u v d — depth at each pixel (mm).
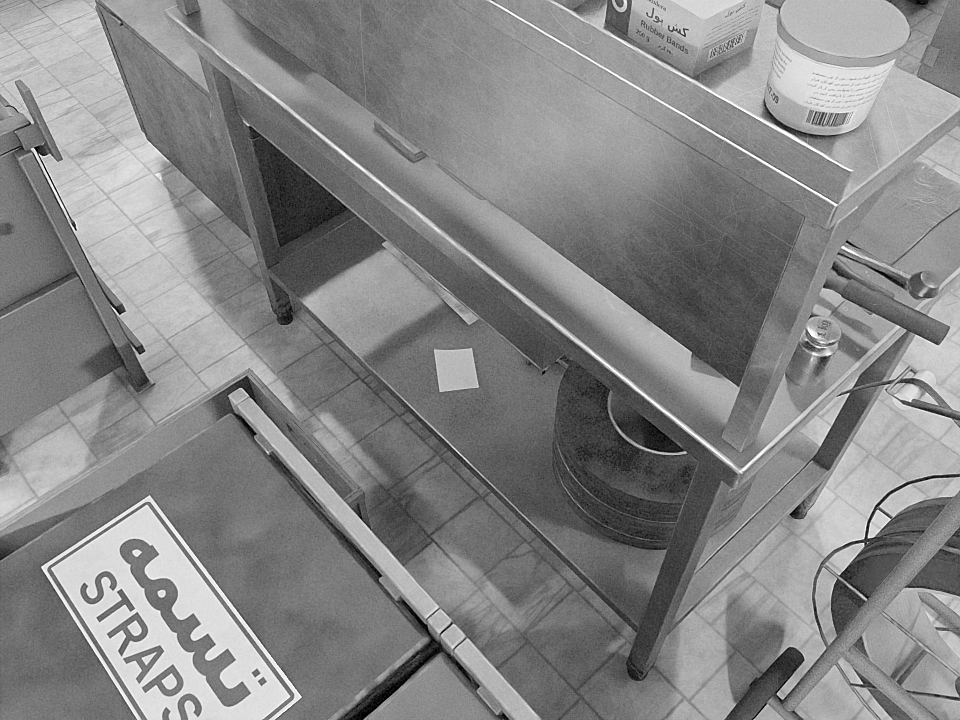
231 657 889
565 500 1750
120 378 2220
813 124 765
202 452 1039
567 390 1685
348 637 901
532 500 1751
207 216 2582
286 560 954
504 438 1841
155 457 1805
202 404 1806
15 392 1985
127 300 2382
